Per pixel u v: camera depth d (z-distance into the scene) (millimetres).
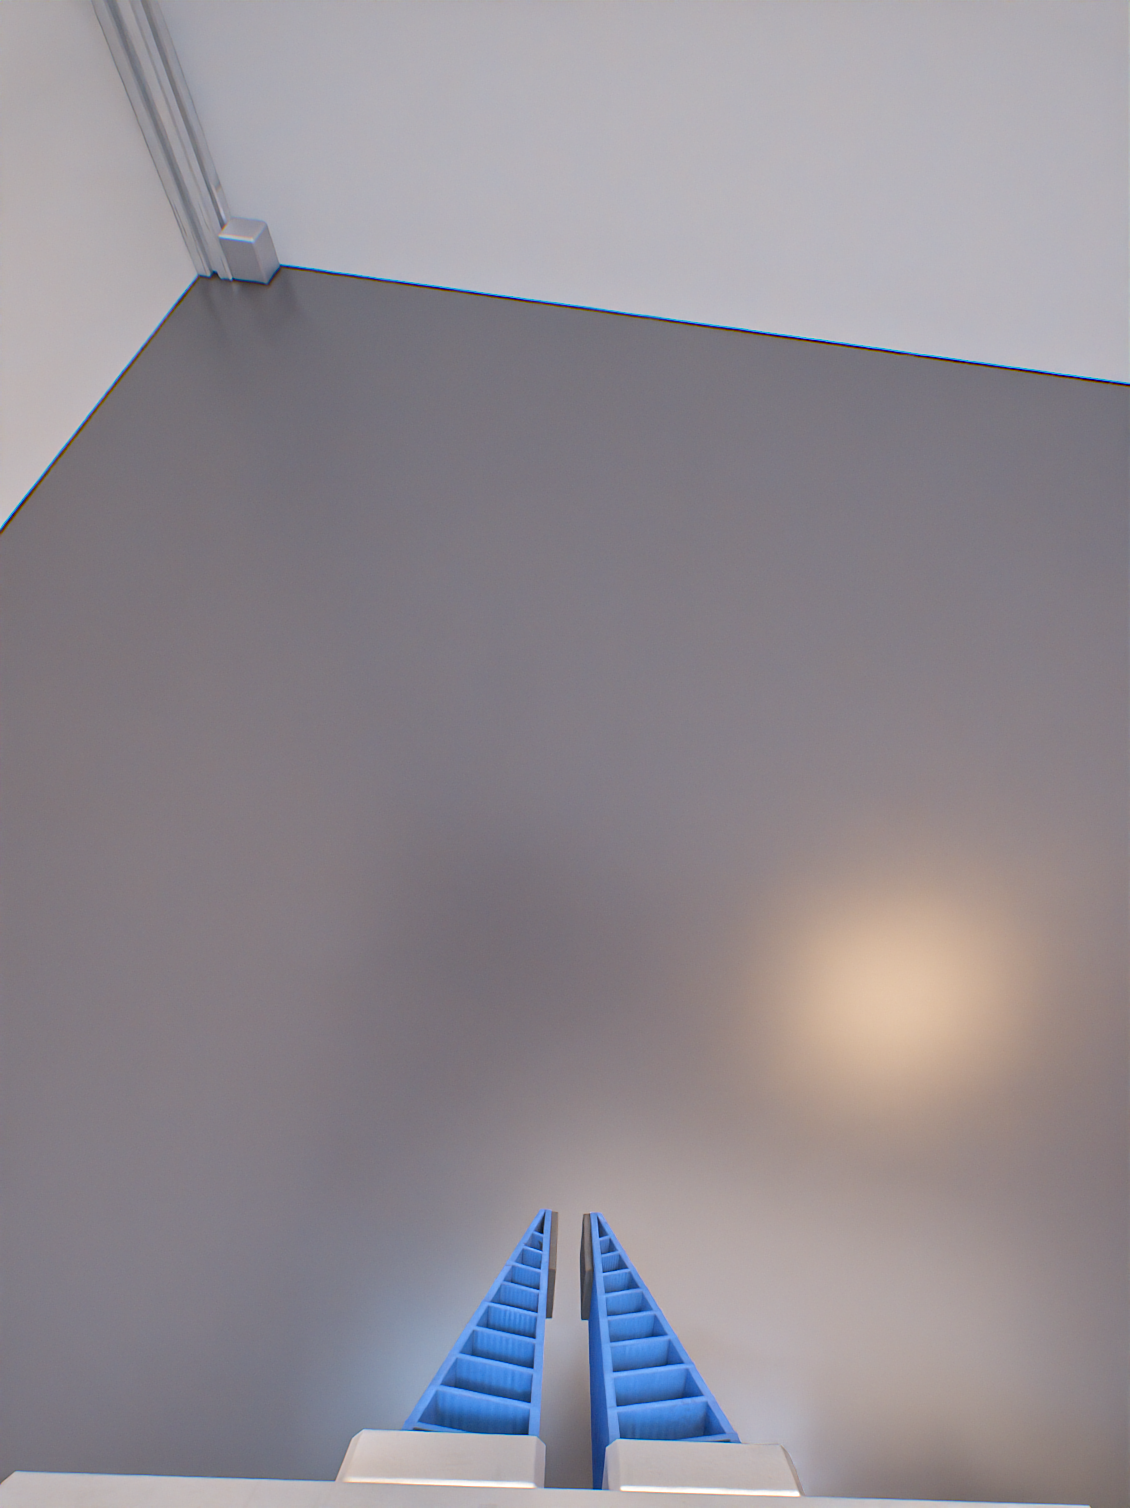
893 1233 341
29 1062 373
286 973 389
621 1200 347
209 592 487
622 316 591
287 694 456
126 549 501
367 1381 321
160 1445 313
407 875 410
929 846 415
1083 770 433
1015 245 508
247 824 423
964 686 455
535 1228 197
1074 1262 337
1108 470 524
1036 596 482
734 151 500
